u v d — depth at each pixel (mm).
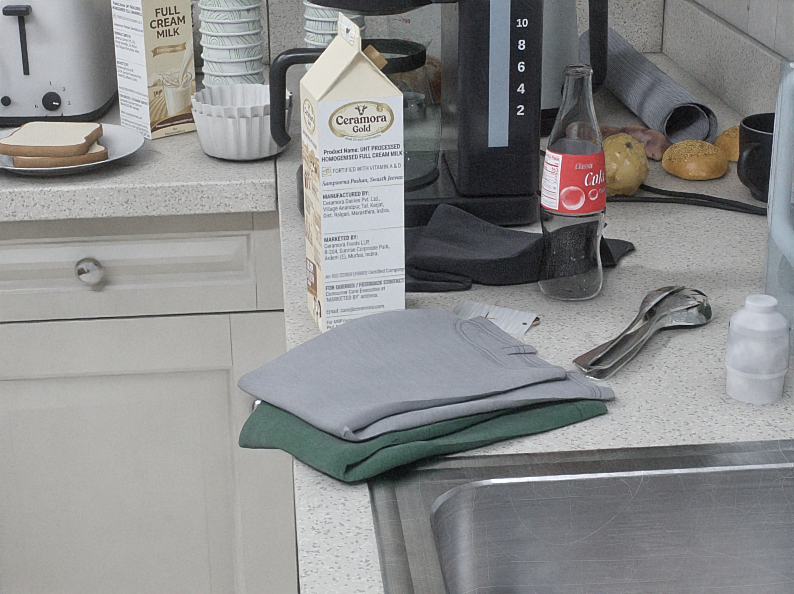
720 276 1397
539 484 1025
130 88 1882
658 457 1051
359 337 1196
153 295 1805
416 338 1209
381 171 1227
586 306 1329
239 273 1814
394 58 1503
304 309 1329
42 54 1900
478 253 1417
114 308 1807
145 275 1803
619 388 1165
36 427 1855
